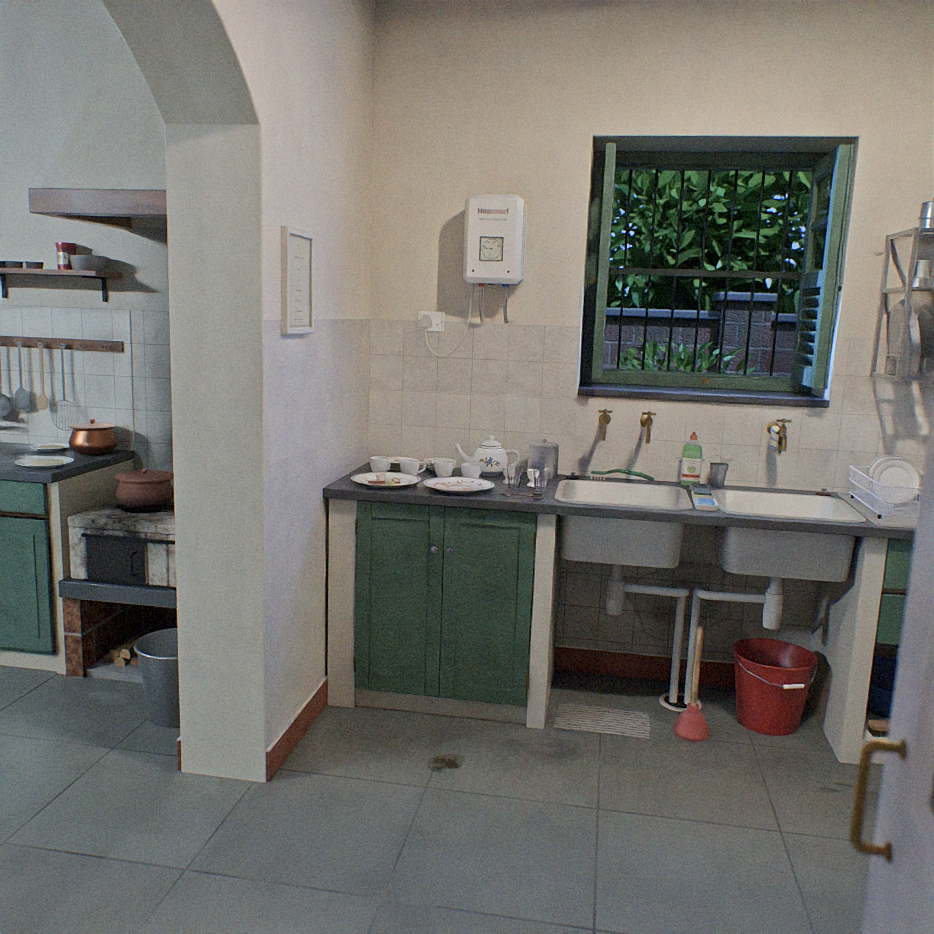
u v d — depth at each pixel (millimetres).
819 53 3242
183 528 2729
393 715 3339
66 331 3941
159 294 3842
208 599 2758
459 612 3240
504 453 3563
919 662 879
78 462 3650
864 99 3244
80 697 3395
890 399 3411
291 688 3025
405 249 3626
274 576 2796
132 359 3918
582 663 3800
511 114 3463
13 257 3928
